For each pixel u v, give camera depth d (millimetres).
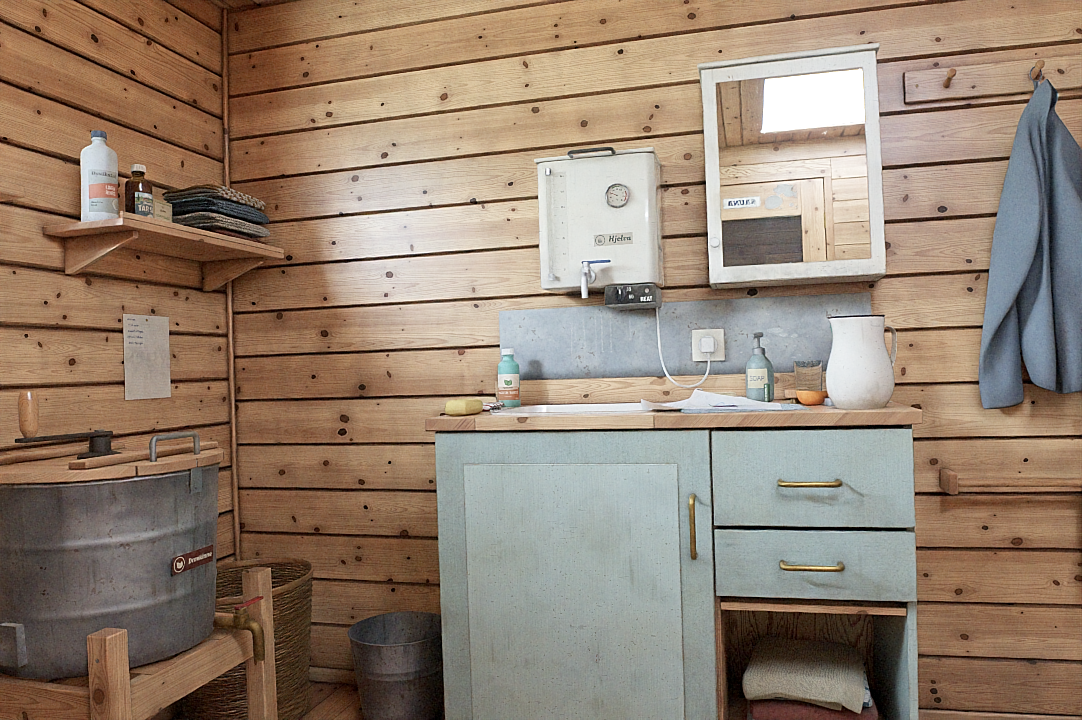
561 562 1661
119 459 1348
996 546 1912
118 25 2042
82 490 1280
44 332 1801
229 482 2439
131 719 1244
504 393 2114
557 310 2176
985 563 1919
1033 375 1803
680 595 1597
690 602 1594
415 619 2233
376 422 2338
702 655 1588
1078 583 1865
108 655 1206
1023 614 1896
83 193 1802
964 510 1931
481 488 1706
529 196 2219
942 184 1943
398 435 2320
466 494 1715
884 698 1808
